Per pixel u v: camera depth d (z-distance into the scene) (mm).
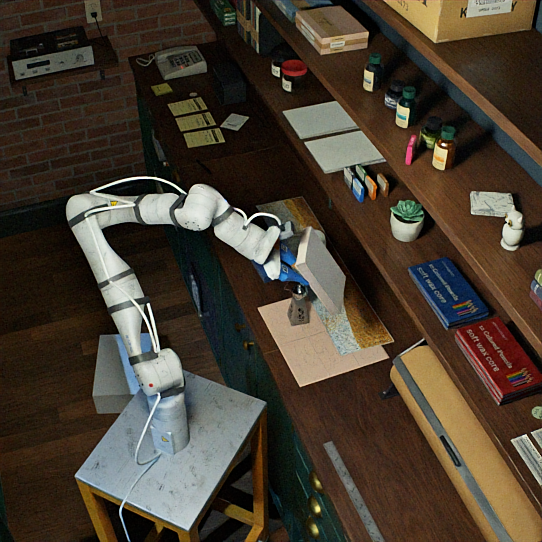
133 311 1781
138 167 4014
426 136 1602
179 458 1969
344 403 2071
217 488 1934
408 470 1910
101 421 3110
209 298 3053
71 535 2721
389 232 1885
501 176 1553
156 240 3946
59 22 3339
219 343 3033
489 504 1634
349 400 2078
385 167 2087
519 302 1285
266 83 2428
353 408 2058
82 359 3356
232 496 2856
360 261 2489
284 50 2402
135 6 3422
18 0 3201
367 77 1770
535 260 1363
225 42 2659
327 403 2071
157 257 3850
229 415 2072
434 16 1322
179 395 1844
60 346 3411
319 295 1862
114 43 3506
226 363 3028
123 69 3612
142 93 3338
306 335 2254
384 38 2017
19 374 3288
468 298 1679
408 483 1882
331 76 1857
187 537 1849
